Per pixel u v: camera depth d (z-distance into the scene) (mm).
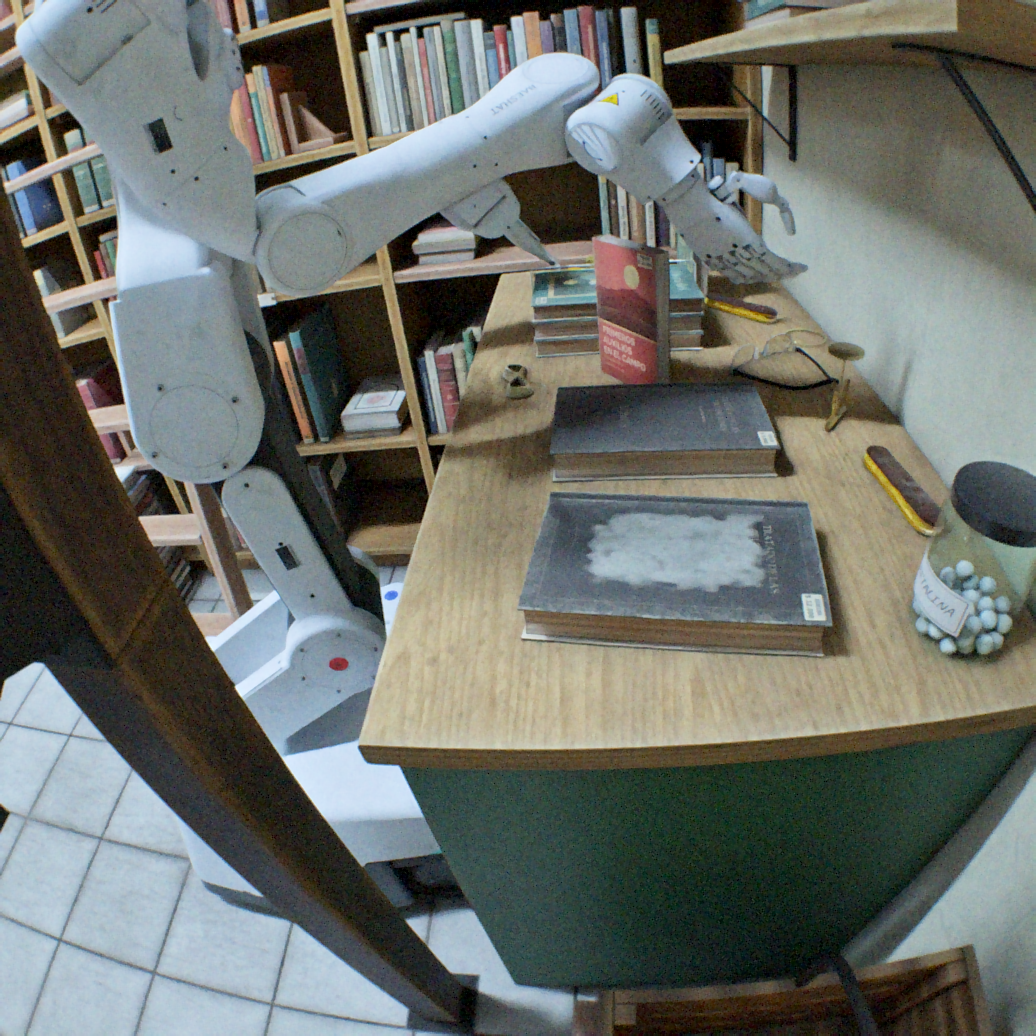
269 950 1053
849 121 721
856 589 512
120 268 561
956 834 554
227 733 408
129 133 368
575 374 893
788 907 678
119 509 317
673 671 473
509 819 539
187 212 438
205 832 442
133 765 384
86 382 1622
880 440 688
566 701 464
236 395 664
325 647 903
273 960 1036
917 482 618
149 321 590
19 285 236
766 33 444
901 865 603
